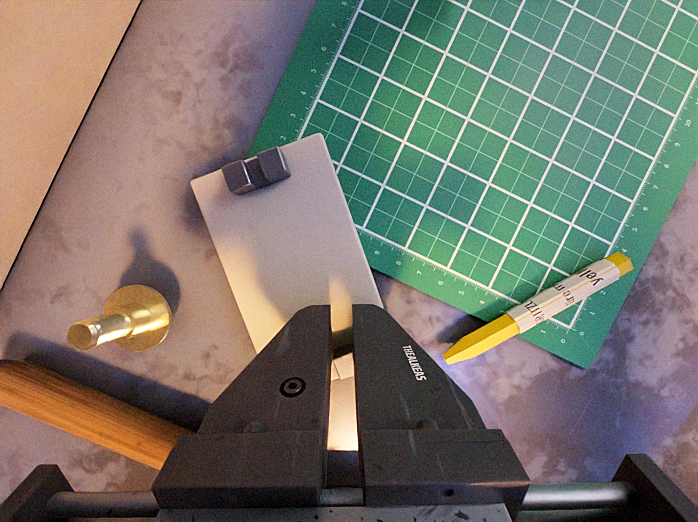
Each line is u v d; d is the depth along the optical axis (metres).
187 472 0.063
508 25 0.153
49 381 0.149
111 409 0.148
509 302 0.161
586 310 0.161
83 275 0.161
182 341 0.163
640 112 0.156
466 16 0.153
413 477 0.061
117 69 0.155
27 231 0.156
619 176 0.158
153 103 0.156
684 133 0.157
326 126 0.155
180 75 0.156
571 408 0.167
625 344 0.165
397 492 0.061
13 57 0.116
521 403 0.167
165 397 0.165
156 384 0.164
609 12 0.153
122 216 0.159
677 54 0.155
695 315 0.165
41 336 0.162
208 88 0.156
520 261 0.160
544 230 0.159
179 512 0.062
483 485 0.060
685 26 0.154
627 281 0.161
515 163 0.157
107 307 0.147
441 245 0.159
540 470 0.169
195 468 0.063
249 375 0.098
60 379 0.152
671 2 0.153
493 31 0.153
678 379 0.167
